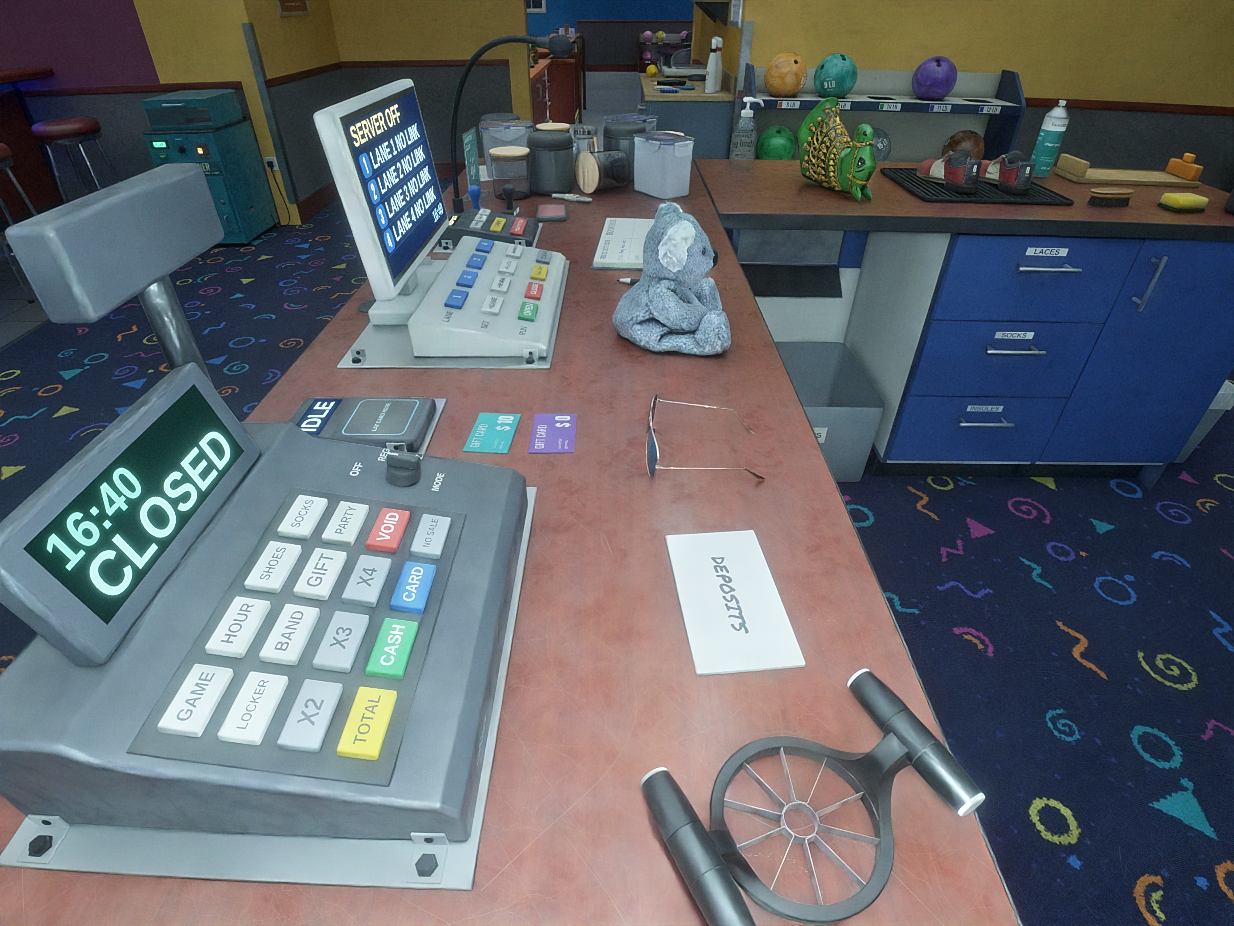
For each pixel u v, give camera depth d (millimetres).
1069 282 1675
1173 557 1854
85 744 357
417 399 806
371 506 563
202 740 377
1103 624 1656
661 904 377
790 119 3478
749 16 3207
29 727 354
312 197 4700
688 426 798
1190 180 1880
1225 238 1572
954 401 1902
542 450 753
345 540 518
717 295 1022
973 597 1737
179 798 374
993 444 1994
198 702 389
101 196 425
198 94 3826
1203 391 1866
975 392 1882
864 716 478
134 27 3820
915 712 480
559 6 14166
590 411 826
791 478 713
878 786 408
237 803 376
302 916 370
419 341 923
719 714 480
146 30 3831
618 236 1368
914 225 1575
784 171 1946
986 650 1594
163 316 487
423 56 5106
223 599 458
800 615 557
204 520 490
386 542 525
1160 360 1807
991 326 1755
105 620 394
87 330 3132
